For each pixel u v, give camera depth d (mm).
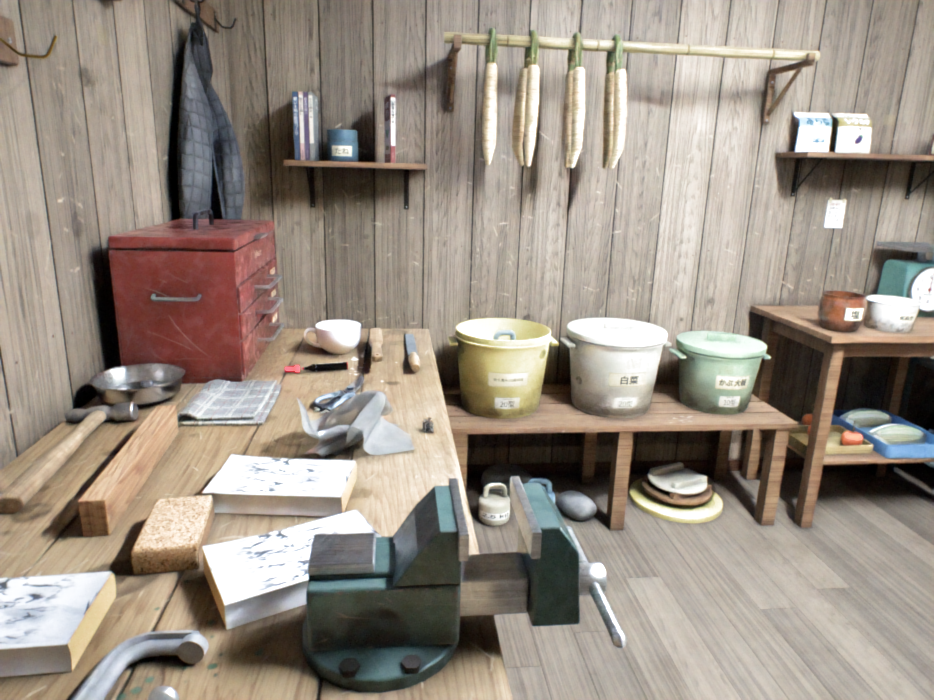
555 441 2815
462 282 2590
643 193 2574
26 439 1022
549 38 2166
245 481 848
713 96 2505
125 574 698
